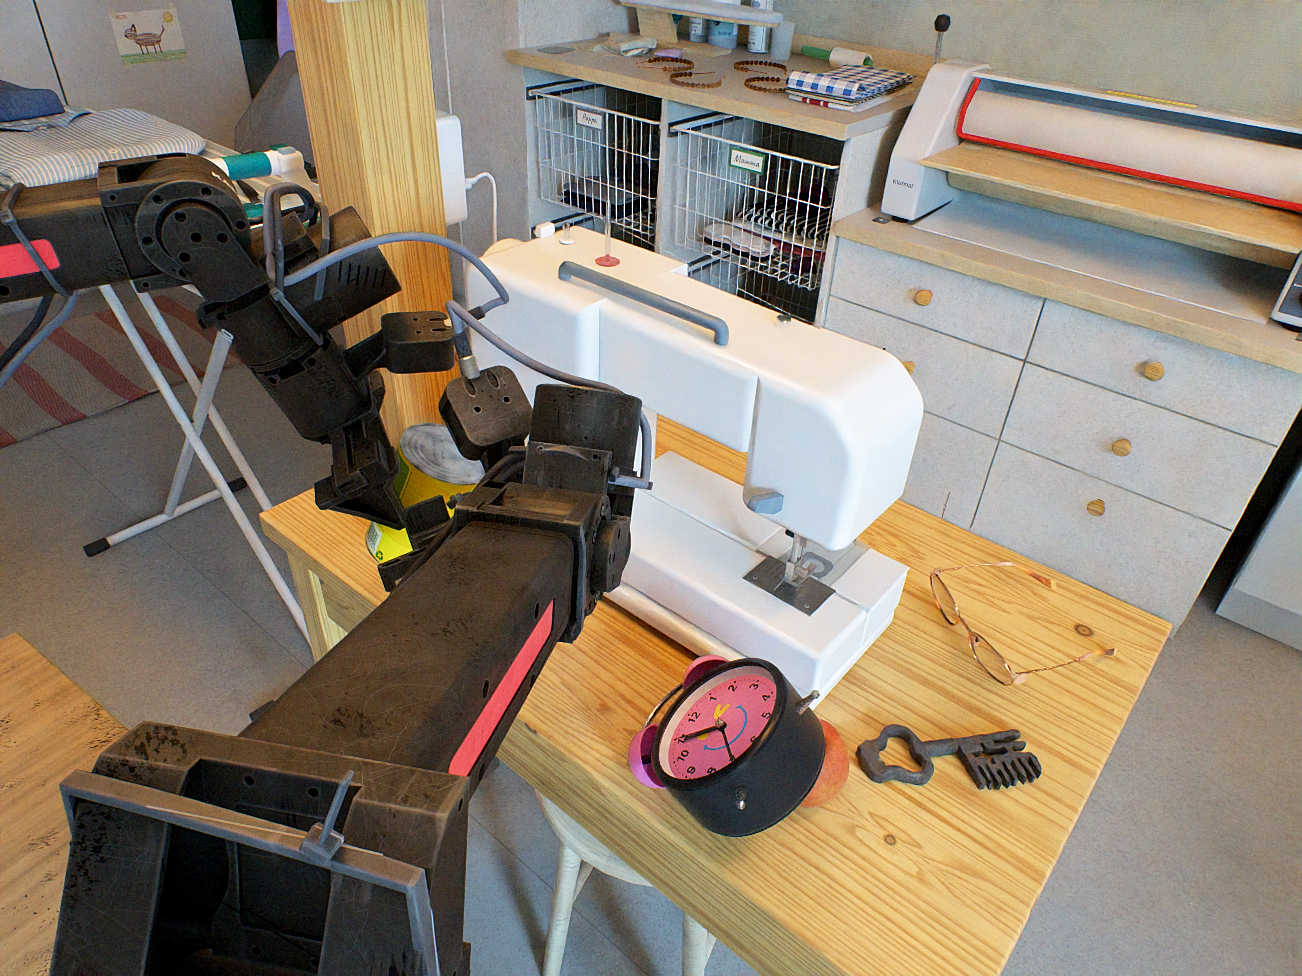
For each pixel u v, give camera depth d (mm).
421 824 194
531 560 353
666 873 702
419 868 184
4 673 790
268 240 535
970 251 1771
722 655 743
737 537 797
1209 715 1714
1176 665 1821
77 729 744
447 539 472
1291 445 2046
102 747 731
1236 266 1707
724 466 1026
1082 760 705
